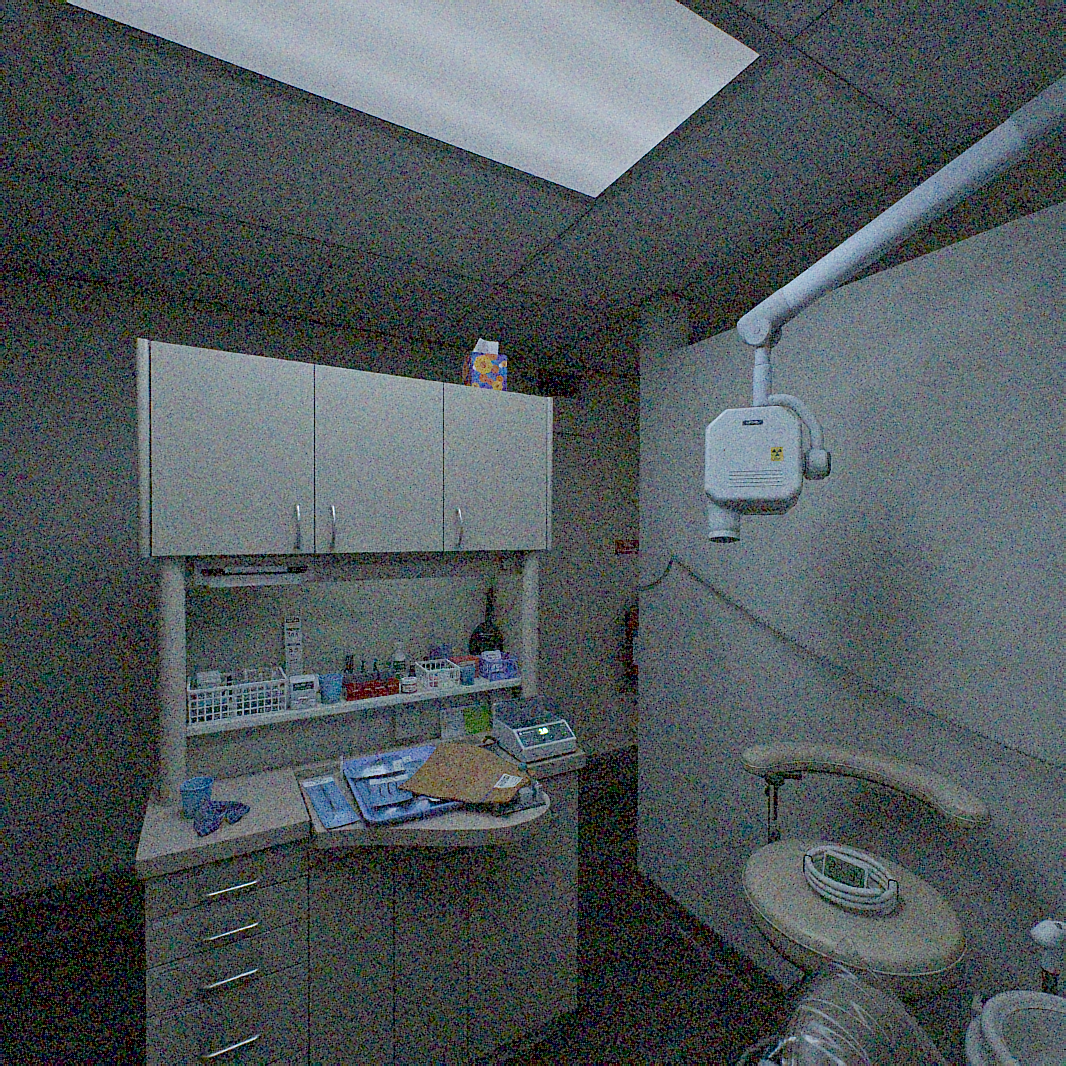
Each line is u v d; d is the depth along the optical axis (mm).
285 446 1376
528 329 2587
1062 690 1156
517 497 1701
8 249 1862
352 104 1220
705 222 1685
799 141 1334
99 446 2122
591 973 1894
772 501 1252
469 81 1157
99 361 2118
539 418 1736
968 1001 1302
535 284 2114
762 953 1790
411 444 1534
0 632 1989
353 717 1584
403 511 1525
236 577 1373
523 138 1324
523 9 996
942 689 1346
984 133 1301
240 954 1180
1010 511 1230
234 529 1323
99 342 2118
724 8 991
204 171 1453
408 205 1602
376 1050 1327
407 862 1359
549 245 1817
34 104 1225
